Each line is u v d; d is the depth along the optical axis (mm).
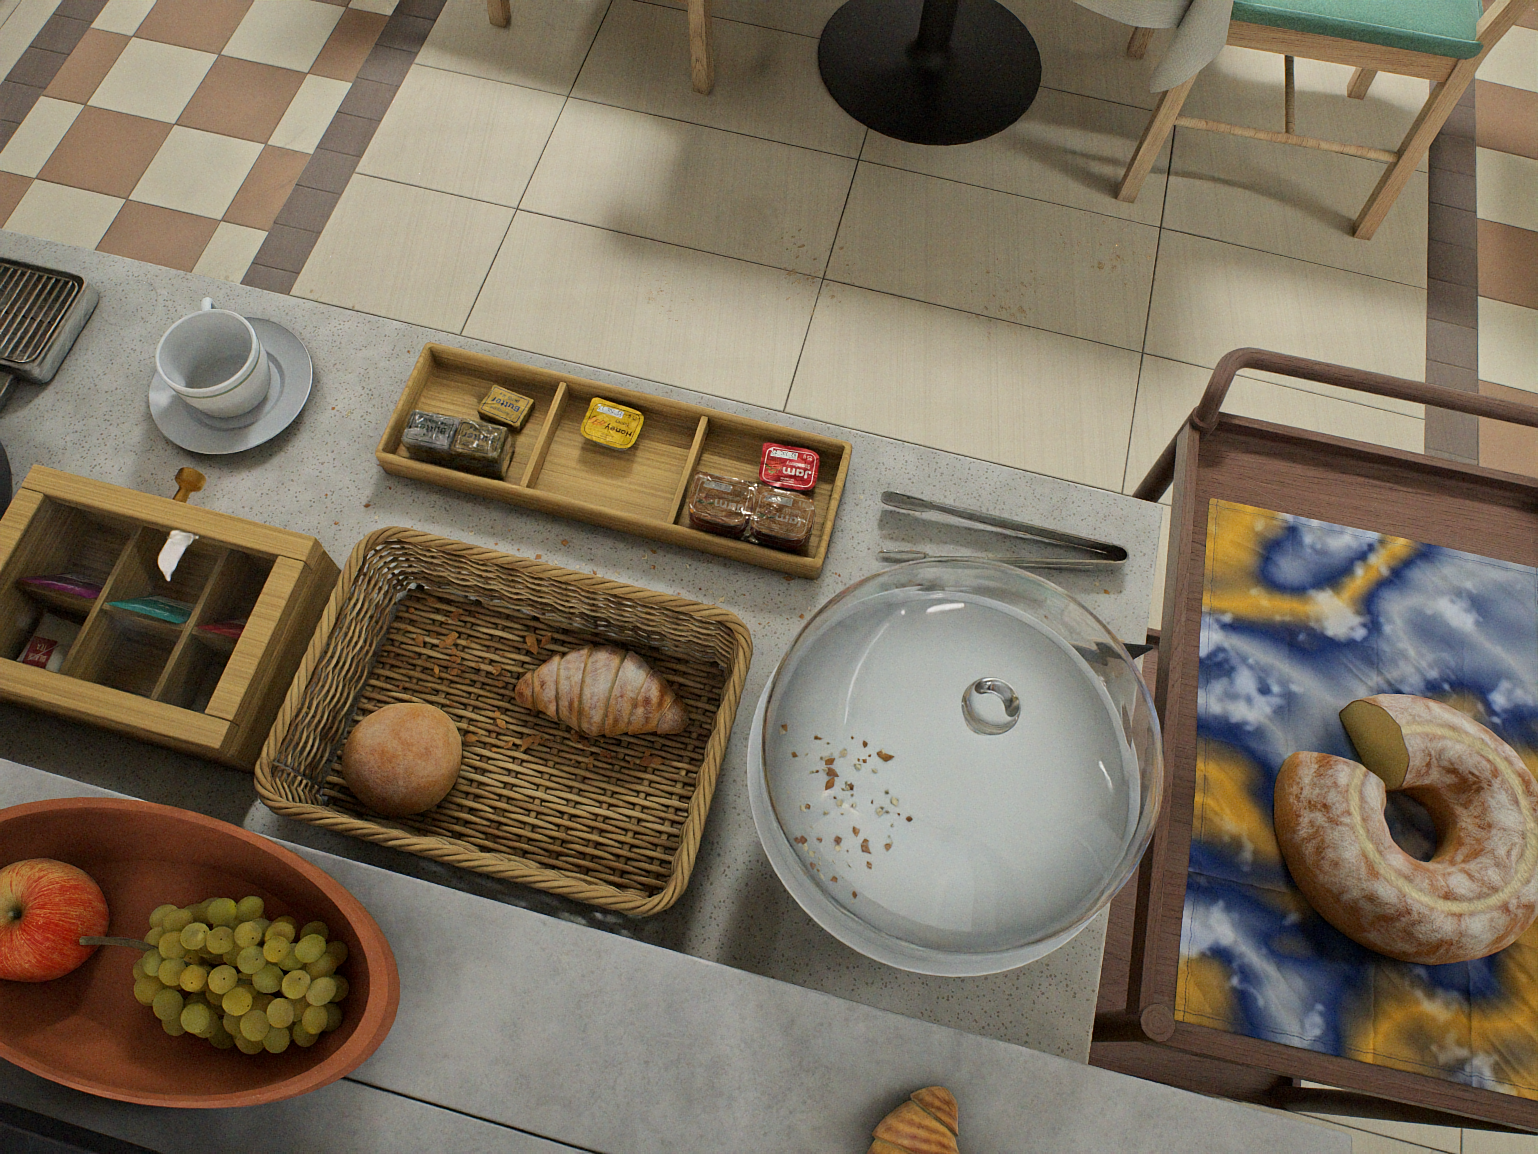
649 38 2370
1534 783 972
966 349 2077
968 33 2378
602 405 993
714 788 804
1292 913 995
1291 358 1151
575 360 2043
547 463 989
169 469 983
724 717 824
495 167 2216
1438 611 1116
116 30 2339
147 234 2128
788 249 2157
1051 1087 715
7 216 2137
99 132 2226
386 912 745
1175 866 1010
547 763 884
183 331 971
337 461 991
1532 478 1157
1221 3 1622
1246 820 1027
